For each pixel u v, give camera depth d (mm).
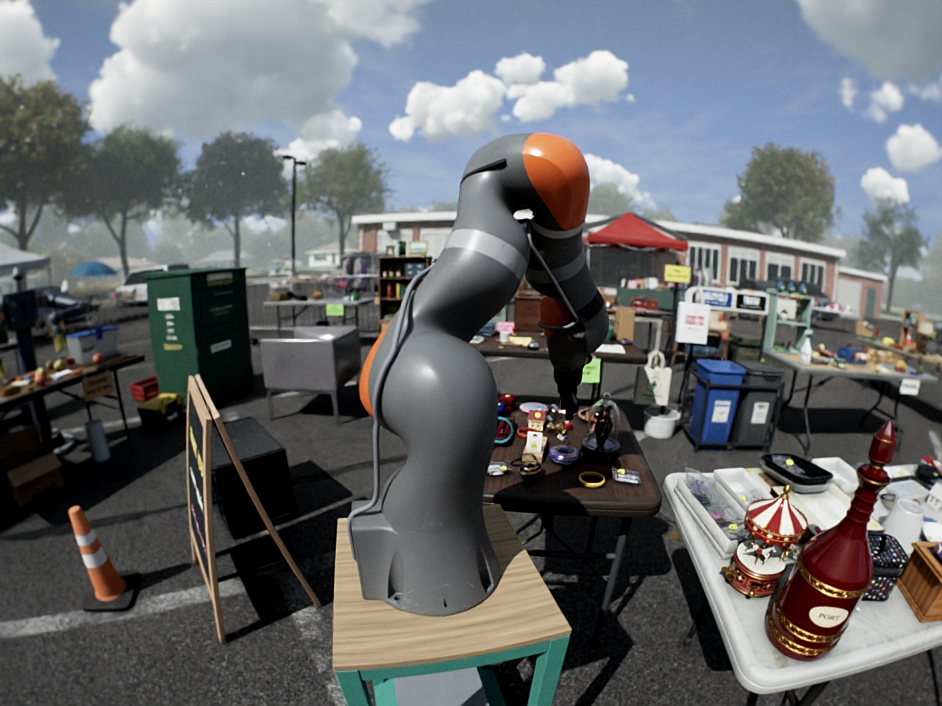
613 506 1011
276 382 3281
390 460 2793
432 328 624
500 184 658
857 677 824
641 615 1414
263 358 3238
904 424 3036
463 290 603
